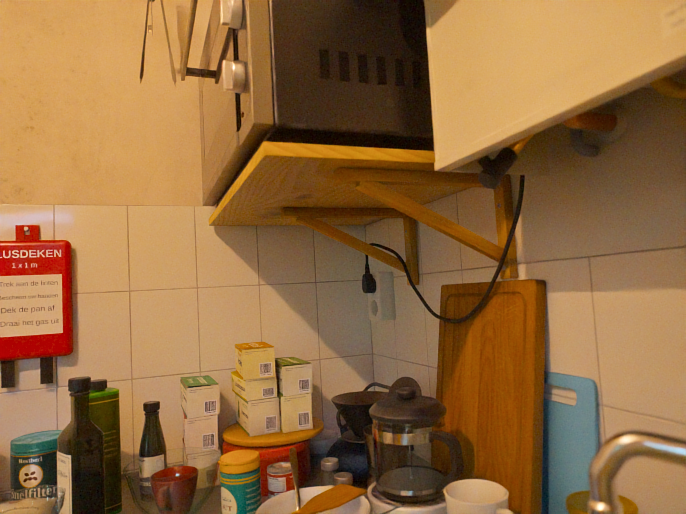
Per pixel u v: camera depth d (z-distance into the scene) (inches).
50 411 42.59
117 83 46.79
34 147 43.90
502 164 25.11
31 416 42.07
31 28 44.60
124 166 46.40
